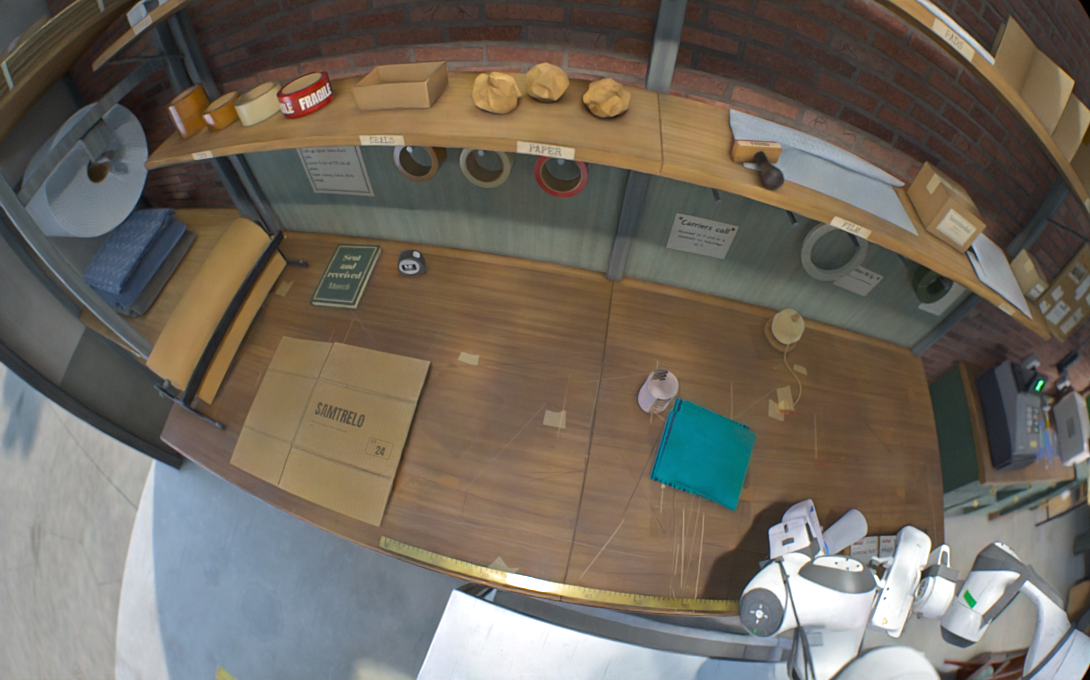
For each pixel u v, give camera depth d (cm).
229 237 80.6
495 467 76.9
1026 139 25.7
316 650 118.1
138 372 130.2
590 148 45.5
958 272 38.5
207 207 115.0
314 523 69.2
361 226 105.6
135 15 27.6
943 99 35.8
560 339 92.0
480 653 57.3
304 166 87.7
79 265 86.2
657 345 91.2
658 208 80.4
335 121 51.7
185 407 72.7
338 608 129.6
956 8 19.2
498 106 47.6
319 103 54.3
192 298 71.2
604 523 71.1
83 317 87.6
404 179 87.9
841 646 26.8
